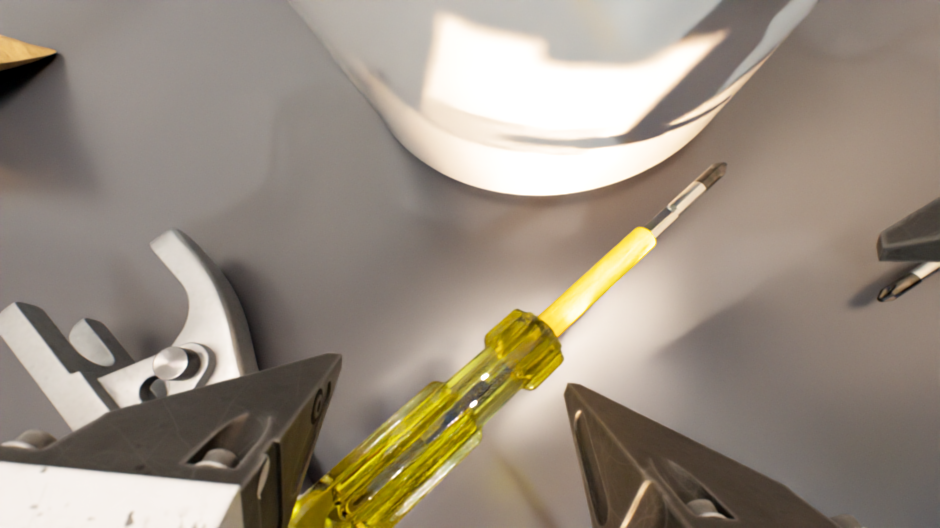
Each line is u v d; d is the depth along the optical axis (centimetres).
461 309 21.7
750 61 14.0
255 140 26.5
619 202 21.9
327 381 10.9
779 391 18.6
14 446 6.3
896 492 17.1
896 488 17.1
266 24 28.9
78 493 5.5
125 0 31.6
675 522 7.1
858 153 20.8
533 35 10.2
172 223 25.8
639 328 20.2
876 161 20.6
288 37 28.3
